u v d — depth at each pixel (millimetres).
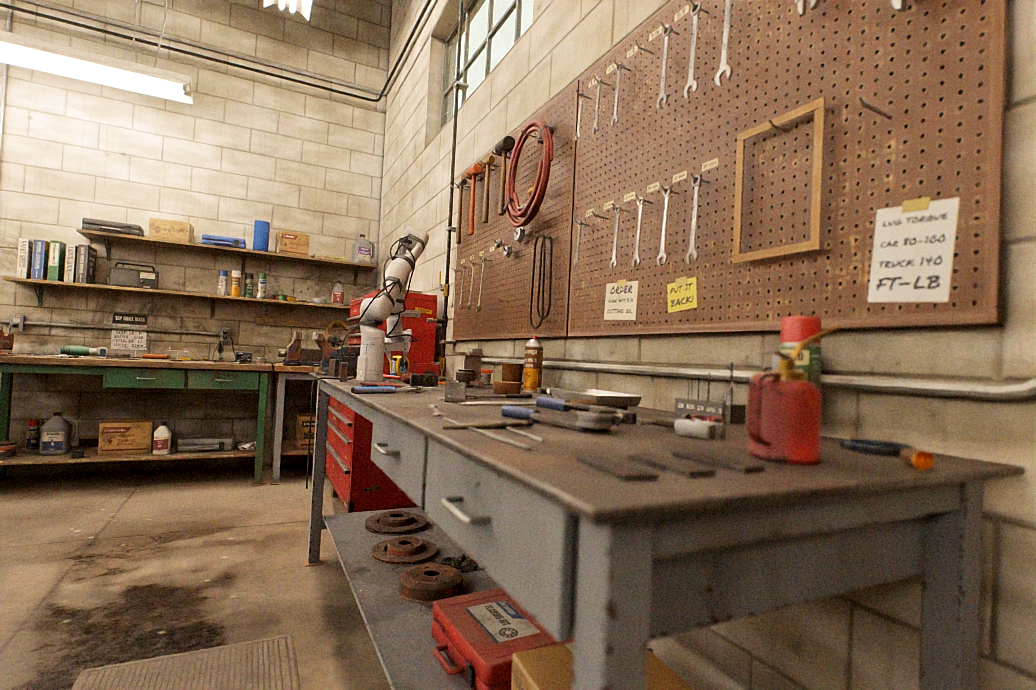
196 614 1981
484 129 2683
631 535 464
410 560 1992
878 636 906
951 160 827
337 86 4769
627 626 462
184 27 4246
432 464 868
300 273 4631
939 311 830
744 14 1207
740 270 1180
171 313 4206
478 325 2544
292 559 2541
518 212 2051
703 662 1241
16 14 3791
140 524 2922
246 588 2214
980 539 734
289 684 1588
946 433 835
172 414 4209
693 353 1324
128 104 4082
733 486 517
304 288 4645
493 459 593
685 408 1233
